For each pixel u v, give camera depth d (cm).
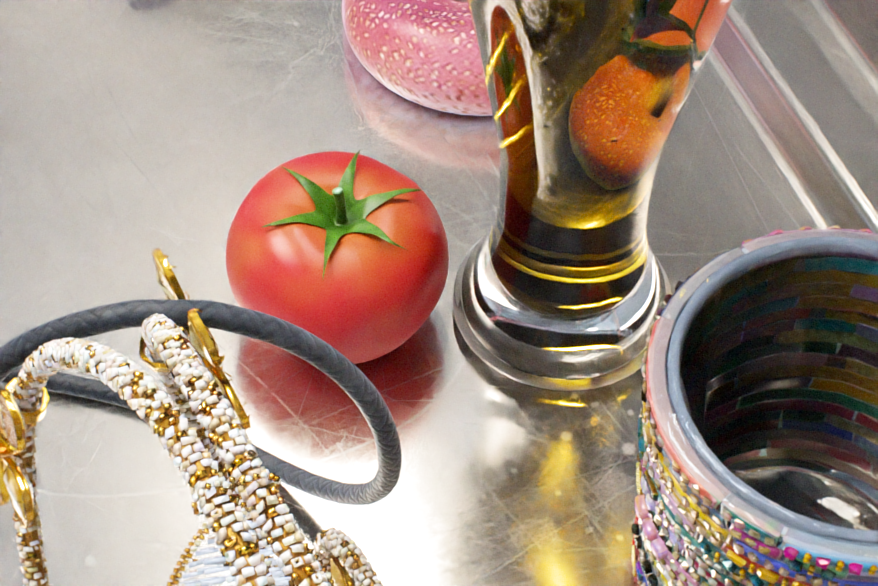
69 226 53.7
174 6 59.7
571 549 47.1
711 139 56.2
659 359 40.3
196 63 58.0
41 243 53.3
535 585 46.4
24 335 36.7
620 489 48.2
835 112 54.4
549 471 48.5
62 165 55.2
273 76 57.7
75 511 47.6
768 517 37.8
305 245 47.5
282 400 49.9
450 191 54.7
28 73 57.7
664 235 53.7
